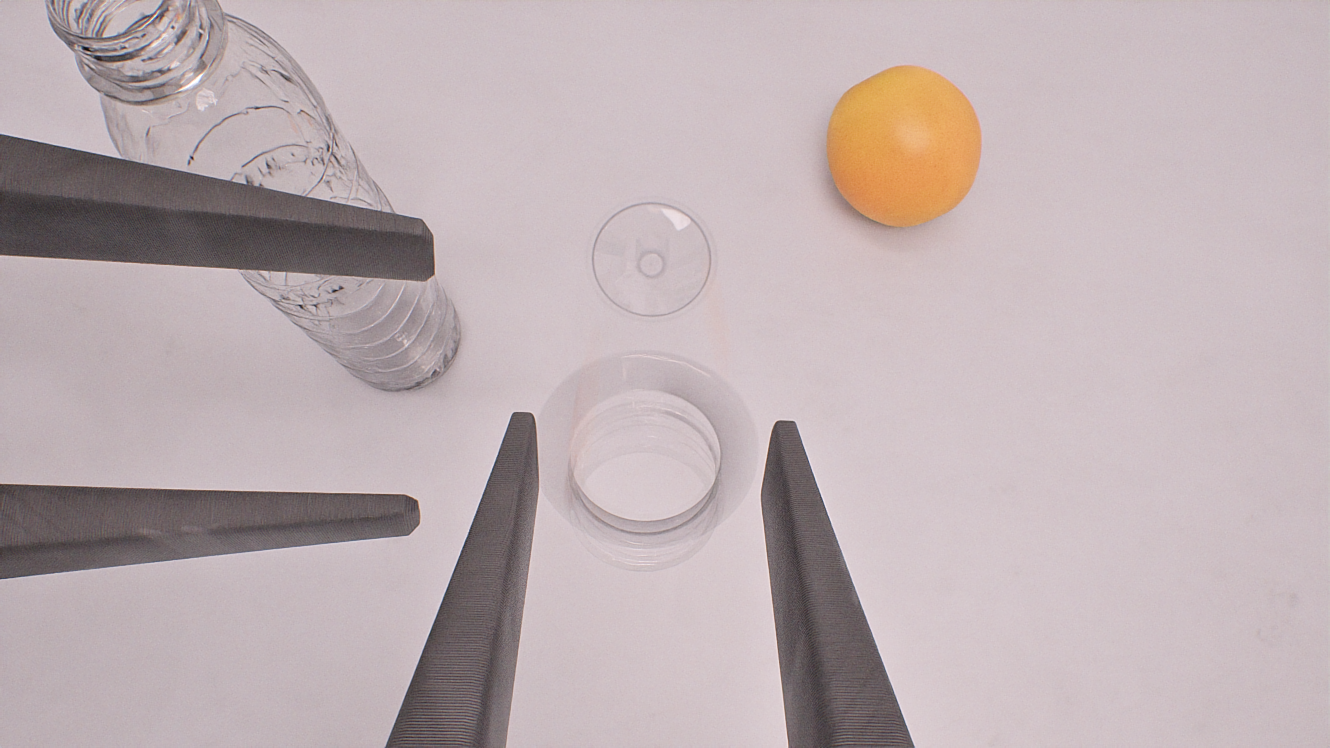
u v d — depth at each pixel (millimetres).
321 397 432
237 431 428
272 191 162
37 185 153
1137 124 465
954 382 431
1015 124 465
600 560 411
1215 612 403
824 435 425
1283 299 440
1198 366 432
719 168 461
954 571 408
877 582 407
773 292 443
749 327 439
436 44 480
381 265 176
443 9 486
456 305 443
